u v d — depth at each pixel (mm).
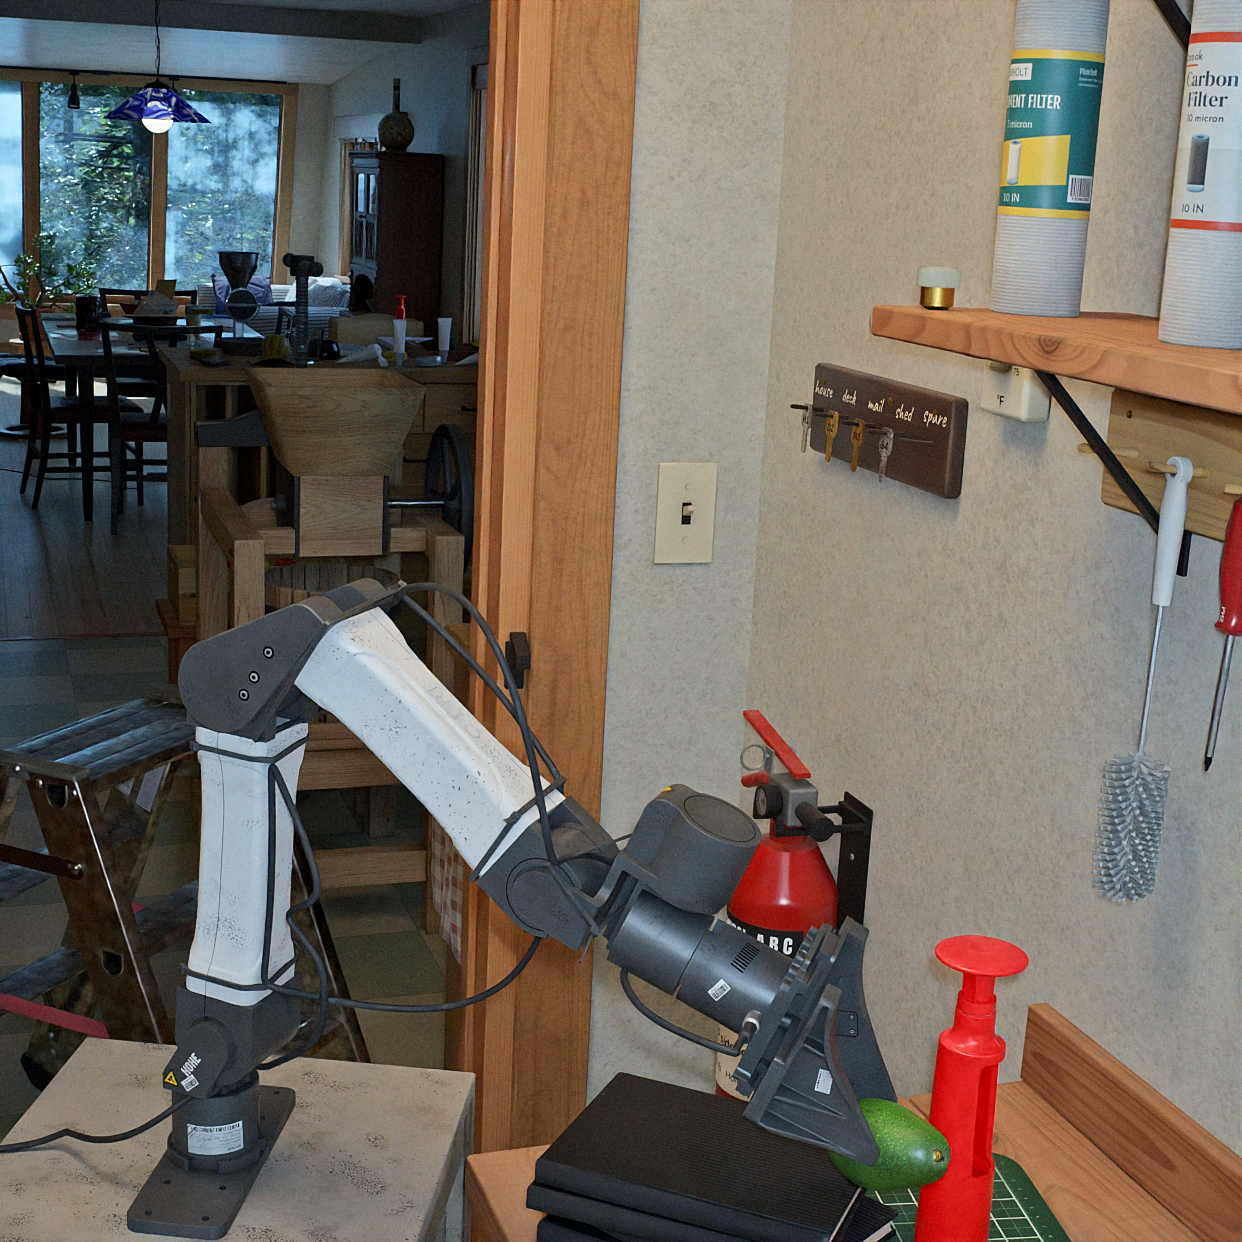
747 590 2080
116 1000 2472
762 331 2010
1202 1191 1297
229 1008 1253
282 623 1159
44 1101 1398
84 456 7899
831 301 1868
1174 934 1356
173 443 6282
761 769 2077
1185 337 1084
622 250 1918
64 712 5253
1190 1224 1311
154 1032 2455
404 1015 3491
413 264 10408
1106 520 1423
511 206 1892
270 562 5034
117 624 6263
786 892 1789
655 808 1119
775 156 1966
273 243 14162
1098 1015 1453
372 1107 1418
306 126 13700
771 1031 1107
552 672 2007
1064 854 1494
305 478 3655
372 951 3768
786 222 1965
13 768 2457
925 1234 1224
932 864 1705
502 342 1940
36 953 3670
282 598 3724
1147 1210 1338
